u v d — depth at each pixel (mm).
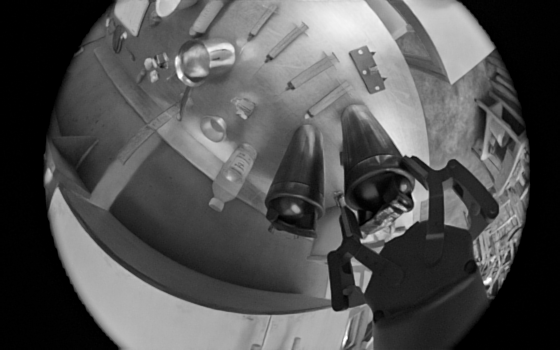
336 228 444
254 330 122
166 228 268
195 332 68
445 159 971
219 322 101
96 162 125
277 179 197
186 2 69
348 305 65
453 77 99
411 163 90
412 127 225
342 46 162
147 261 120
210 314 101
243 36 173
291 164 207
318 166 215
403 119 222
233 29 160
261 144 375
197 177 395
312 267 607
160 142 322
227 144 402
